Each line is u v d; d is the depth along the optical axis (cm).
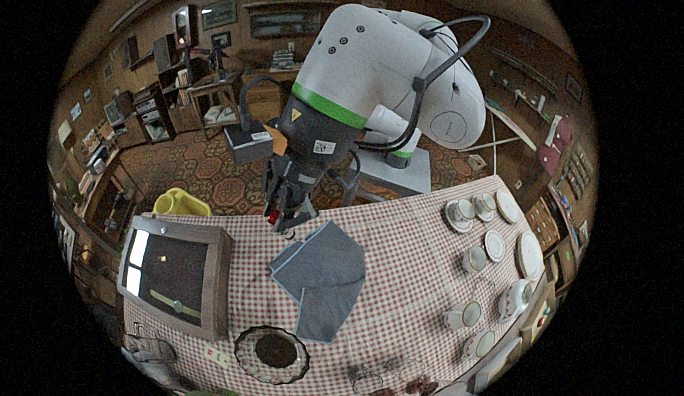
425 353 18.0
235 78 157.0
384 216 50.1
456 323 19.2
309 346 23.2
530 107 86.8
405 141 20.3
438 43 20.8
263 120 199.3
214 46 125.1
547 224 49.5
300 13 157.0
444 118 14.6
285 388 12.9
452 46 21.4
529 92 82.3
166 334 14.2
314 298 32.1
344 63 14.5
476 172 173.9
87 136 78.9
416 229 46.3
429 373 12.1
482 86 160.2
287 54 180.6
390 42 12.8
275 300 31.3
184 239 31.6
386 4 154.1
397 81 14.5
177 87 161.3
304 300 31.7
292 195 24.6
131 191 89.3
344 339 24.7
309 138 18.1
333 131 17.9
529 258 25.1
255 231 44.6
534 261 22.5
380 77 15.1
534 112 82.0
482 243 39.2
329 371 17.9
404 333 24.2
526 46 58.3
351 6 13.3
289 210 26.4
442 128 15.6
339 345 23.5
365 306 30.9
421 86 12.5
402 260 39.4
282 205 25.3
